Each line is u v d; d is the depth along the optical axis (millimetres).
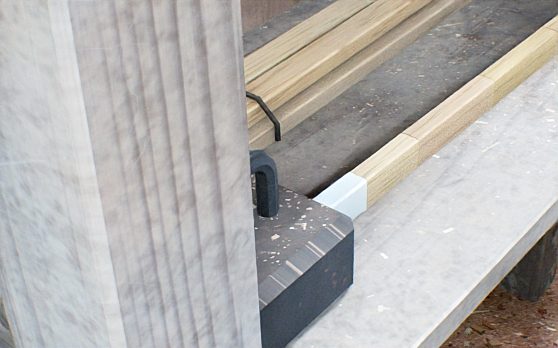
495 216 512
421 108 602
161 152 248
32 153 242
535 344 1227
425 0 687
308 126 589
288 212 447
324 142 574
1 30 224
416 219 512
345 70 619
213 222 277
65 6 207
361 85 627
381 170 517
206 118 258
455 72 637
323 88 601
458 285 469
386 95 616
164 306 273
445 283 471
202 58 248
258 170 424
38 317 290
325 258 433
